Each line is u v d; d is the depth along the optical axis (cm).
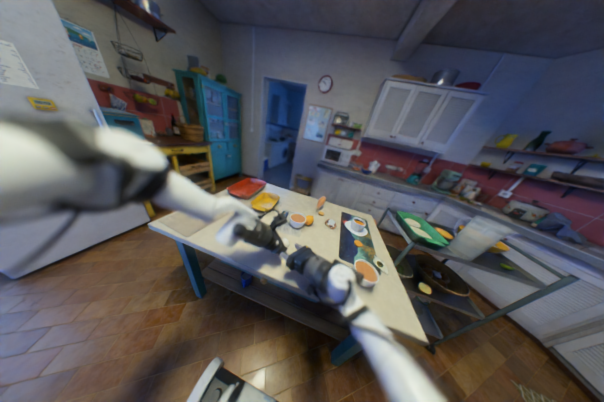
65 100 80.6
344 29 168.3
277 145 414.2
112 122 111.0
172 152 153.8
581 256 97.8
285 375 73.8
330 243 71.5
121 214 119.4
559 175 129.9
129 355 69.1
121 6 121.6
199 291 91.8
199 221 65.8
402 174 227.3
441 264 98.2
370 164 209.5
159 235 134.3
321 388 72.3
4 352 62.2
